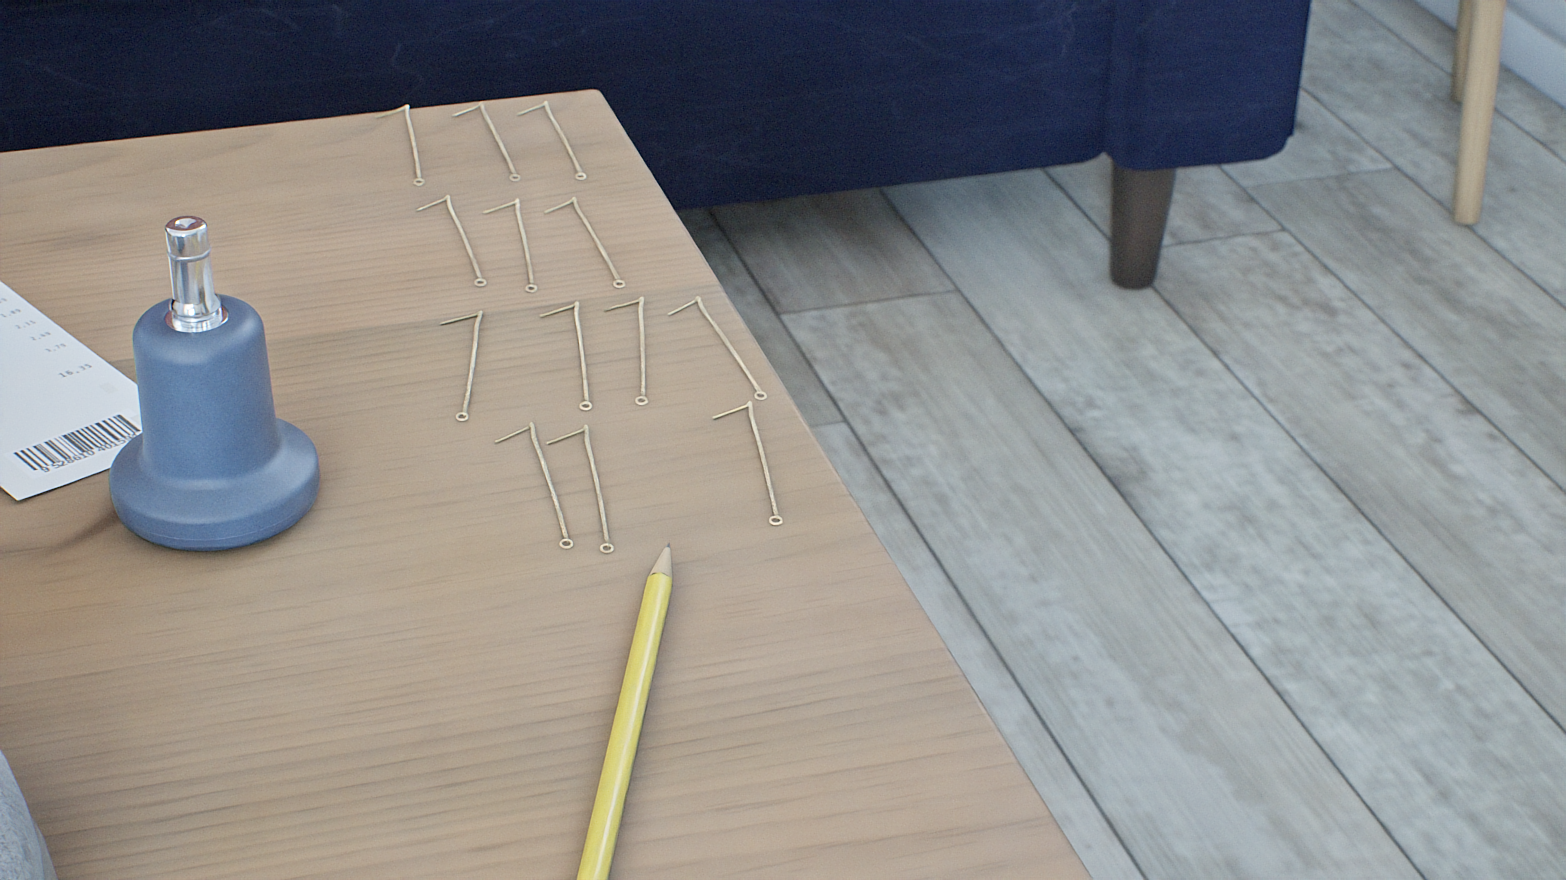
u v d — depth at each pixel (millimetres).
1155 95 1608
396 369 788
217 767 621
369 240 861
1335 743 1328
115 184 893
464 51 1472
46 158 910
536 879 589
